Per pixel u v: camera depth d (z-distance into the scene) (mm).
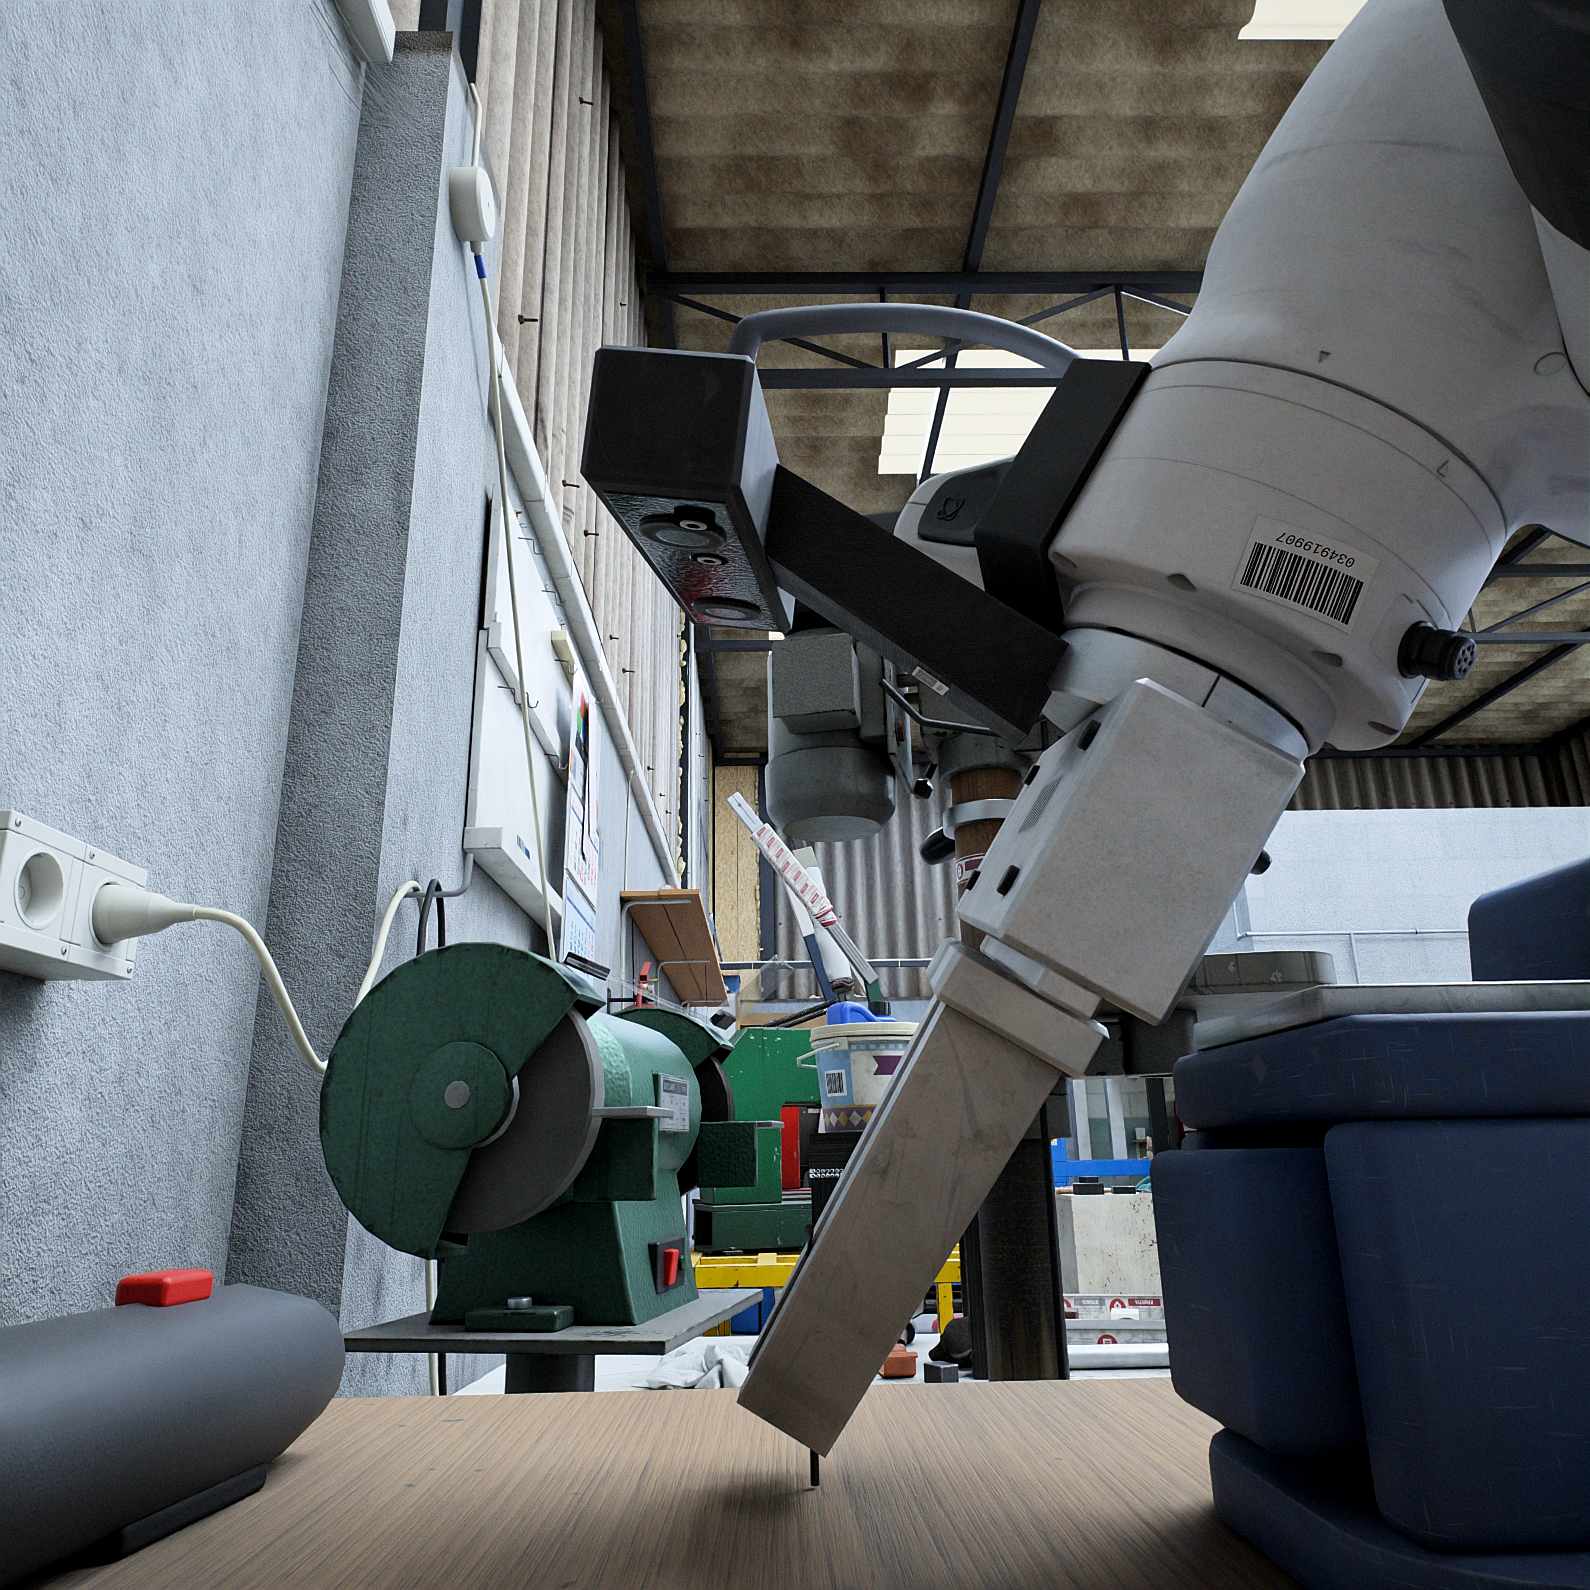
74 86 784
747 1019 9947
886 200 4589
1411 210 225
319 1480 264
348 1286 991
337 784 1107
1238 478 224
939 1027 243
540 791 2277
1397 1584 162
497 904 1983
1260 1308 185
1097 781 203
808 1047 2690
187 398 933
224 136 1004
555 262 2850
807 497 258
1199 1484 247
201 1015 943
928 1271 243
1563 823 6301
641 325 4919
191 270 942
